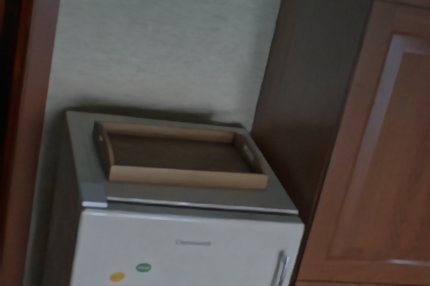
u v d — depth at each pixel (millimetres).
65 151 2298
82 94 2430
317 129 2104
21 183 2499
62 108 2434
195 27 2422
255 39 2481
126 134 2284
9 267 2613
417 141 2052
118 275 1975
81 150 2158
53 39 2333
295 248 2060
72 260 1954
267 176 2148
